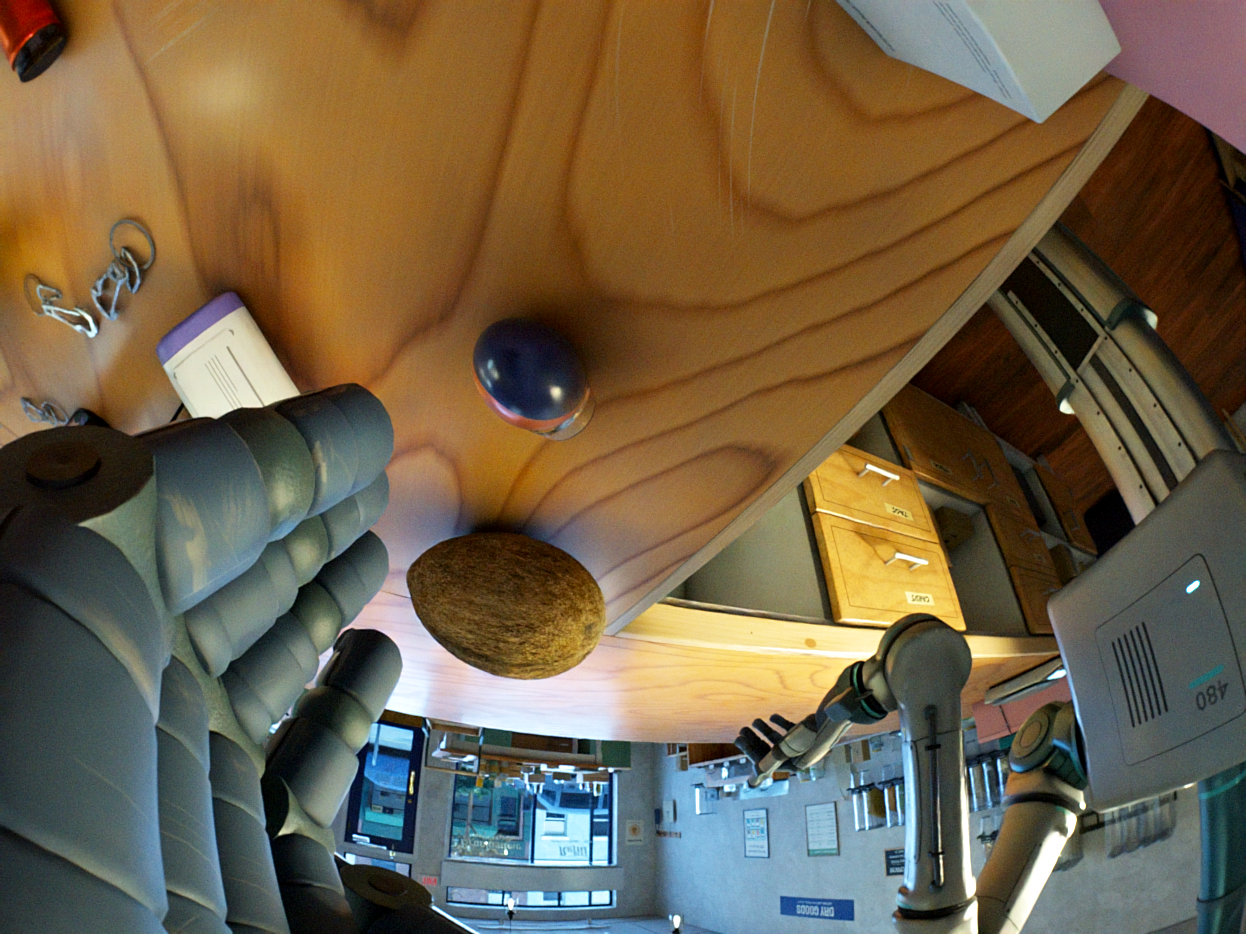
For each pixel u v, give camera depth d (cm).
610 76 13.7
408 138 15.1
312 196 16.4
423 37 12.2
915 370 23.3
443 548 32.4
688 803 605.3
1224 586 16.6
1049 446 177.2
